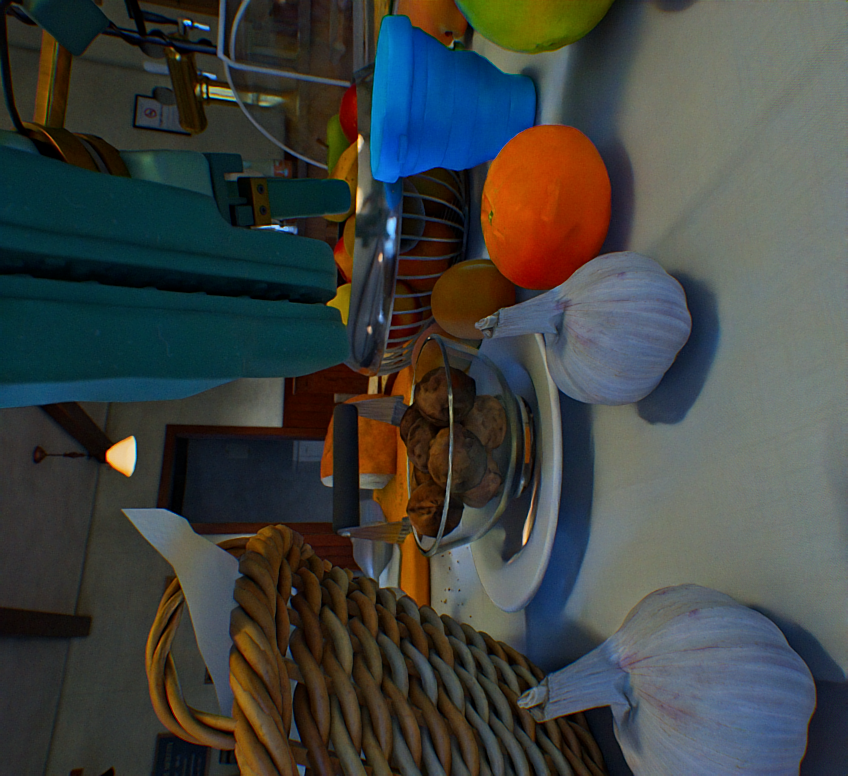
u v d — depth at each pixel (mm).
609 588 294
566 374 242
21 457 4922
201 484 9229
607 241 309
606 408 302
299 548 294
